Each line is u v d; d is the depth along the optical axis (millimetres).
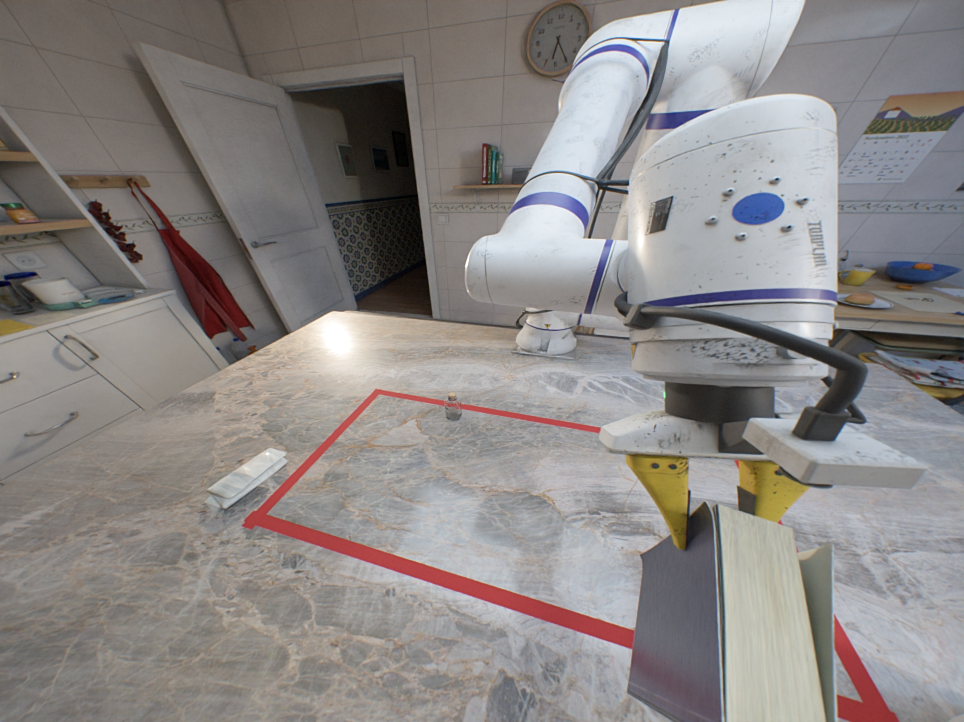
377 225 3587
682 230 174
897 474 114
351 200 3087
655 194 188
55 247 1347
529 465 631
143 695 356
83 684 365
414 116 1884
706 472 607
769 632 129
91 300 1227
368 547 496
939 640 384
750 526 163
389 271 4036
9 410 1047
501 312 2713
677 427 188
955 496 552
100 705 350
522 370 945
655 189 188
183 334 1512
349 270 3263
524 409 785
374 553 487
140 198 1581
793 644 126
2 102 1160
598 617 411
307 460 654
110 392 1288
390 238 3906
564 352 1007
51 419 1143
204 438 718
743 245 157
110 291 1386
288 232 2197
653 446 190
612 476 604
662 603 208
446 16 1568
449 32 1604
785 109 154
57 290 1173
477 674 366
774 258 153
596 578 451
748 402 174
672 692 155
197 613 424
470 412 779
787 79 1430
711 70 460
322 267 2587
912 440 668
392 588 445
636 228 204
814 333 154
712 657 130
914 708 336
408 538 507
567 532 510
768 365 156
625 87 446
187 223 1796
